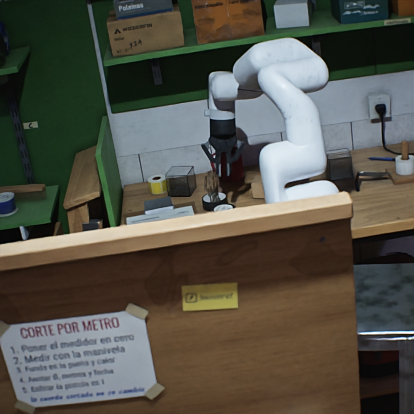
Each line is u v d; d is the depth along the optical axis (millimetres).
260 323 1104
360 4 2317
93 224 2389
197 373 1134
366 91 2715
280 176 1810
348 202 1022
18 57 2427
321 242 1057
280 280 1077
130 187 2764
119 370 1124
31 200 2670
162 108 2704
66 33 2565
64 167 2760
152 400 1151
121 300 1077
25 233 2536
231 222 1024
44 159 2743
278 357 1130
